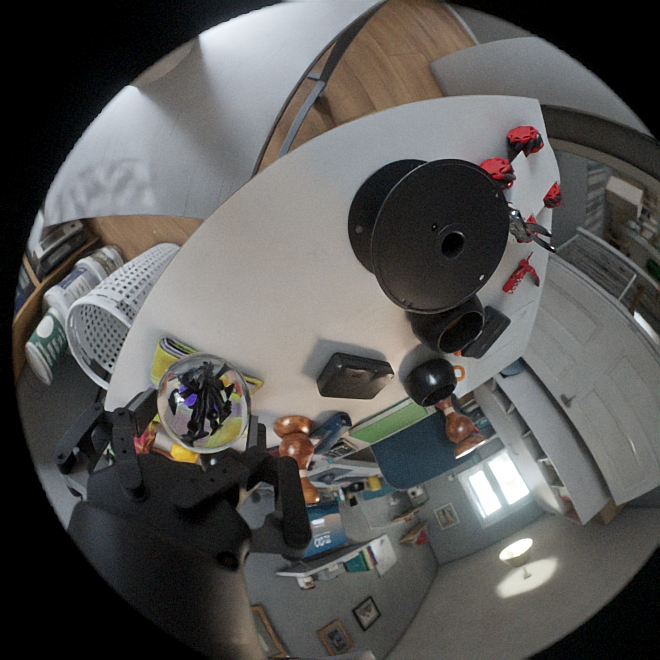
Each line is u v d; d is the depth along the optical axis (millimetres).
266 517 70
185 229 582
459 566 1739
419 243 154
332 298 253
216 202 165
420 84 400
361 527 1522
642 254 945
